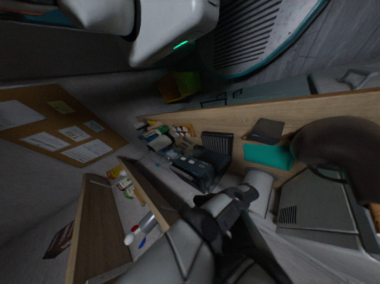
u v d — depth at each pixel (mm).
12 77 447
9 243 633
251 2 407
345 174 107
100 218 484
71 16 158
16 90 493
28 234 654
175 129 557
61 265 454
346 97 156
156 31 176
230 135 342
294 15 377
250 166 455
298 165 302
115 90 786
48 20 272
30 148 581
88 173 840
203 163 301
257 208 314
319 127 162
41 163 635
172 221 353
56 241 414
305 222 200
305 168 296
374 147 106
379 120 154
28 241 608
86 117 710
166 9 145
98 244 372
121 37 228
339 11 418
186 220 61
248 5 416
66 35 326
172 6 139
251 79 766
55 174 698
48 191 701
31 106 538
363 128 128
